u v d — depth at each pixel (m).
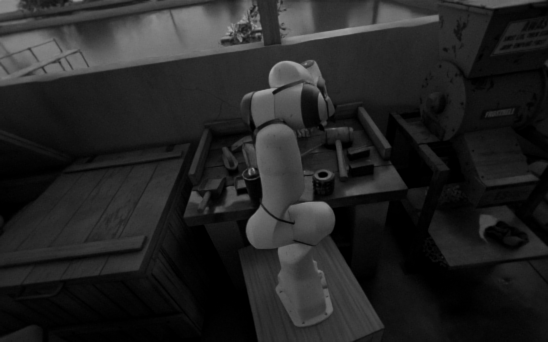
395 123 1.434
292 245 0.797
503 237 1.225
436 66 1.181
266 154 0.597
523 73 1.030
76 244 1.020
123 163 1.452
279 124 0.610
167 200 1.189
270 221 0.678
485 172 1.085
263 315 0.888
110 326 1.166
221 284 1.641
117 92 1.437
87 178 1.410
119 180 1.357
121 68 1.363
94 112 1.502
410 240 1.717
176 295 1.152
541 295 1.368
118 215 1.147
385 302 1.437
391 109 1.599
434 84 1.215
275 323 0.863
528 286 1.409
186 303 1.236
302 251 0.760
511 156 1.097
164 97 1.470
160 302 1.098
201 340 1.402
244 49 1.352
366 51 1.378
